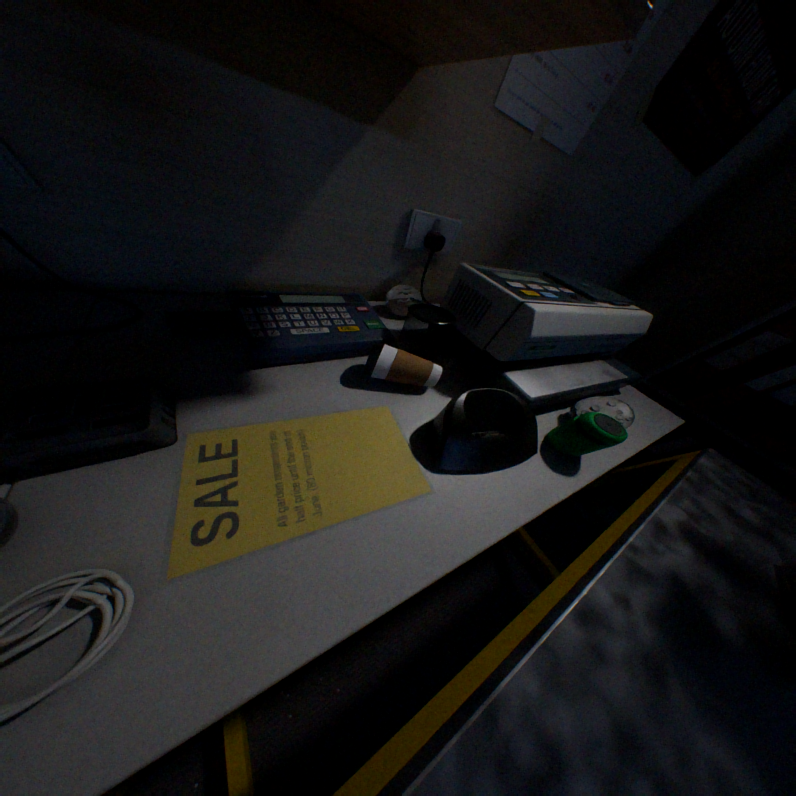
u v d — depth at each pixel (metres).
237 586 0.161
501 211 0.480
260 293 0.345
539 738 0.150
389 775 0.139
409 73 0.282
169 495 0.188
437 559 0.201
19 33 0.191
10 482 0.173
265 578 0.167
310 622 0.157
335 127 0.298
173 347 0.299
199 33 0.217
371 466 0.246
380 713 0.622
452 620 0.790
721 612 0.233
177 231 0.329
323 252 0.424
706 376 0.712
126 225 0.306
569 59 0.321
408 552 0.200
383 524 0.211
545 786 0.138
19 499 0.166
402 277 0.532
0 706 0.112
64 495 0.173
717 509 0.333
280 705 0.595
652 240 0.757
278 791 0.517
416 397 0.340
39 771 0.105
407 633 0.742
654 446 0.857
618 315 0.379
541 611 0.218
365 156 0.332
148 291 0.378
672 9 0.316
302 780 0.532
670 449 0.822
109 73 0.218
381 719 0.616
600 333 0.375
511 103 0.339
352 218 0.393
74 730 0.114
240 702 0.130
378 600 0.173
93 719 0.117
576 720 0.159
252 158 0.295
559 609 0.208
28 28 0.191
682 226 0.750
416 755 0.142
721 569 0.267
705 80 0.405
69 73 0.212
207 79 0.238
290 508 0.201
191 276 0.382
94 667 0.127
